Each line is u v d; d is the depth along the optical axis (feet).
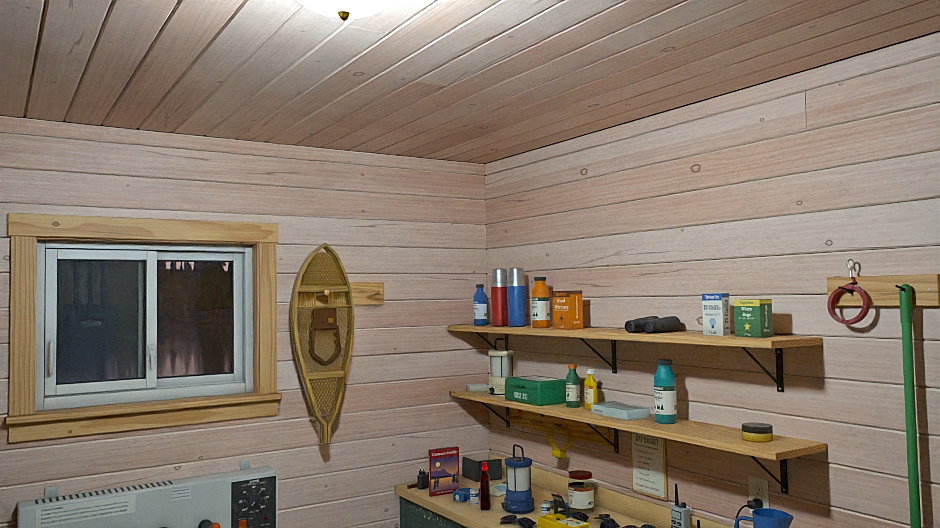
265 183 10.042
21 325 8.447
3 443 8.357
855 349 6.819
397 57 6.628
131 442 9.036
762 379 7.626
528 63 6.861
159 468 9.189
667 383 8.126
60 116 8.561
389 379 10.890
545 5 5.507
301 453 10.142
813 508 7.157
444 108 8.433
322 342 10.059
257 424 9.846
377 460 10.733
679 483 8.531
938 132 6.251
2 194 8.453
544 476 10.503
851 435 6.847
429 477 10.190
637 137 9.123
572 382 9.419
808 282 7.208
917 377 6.372
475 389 11.202
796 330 7.311
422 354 11.199
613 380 9.440
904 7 5.736
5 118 8.503
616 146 9.428
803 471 7.243
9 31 5.902
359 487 10.568
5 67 6.788
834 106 7.008
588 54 6.639
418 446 11.095
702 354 8.265
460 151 10.920
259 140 9.960
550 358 10.507
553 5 5.538
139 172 9.216
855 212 6.828
